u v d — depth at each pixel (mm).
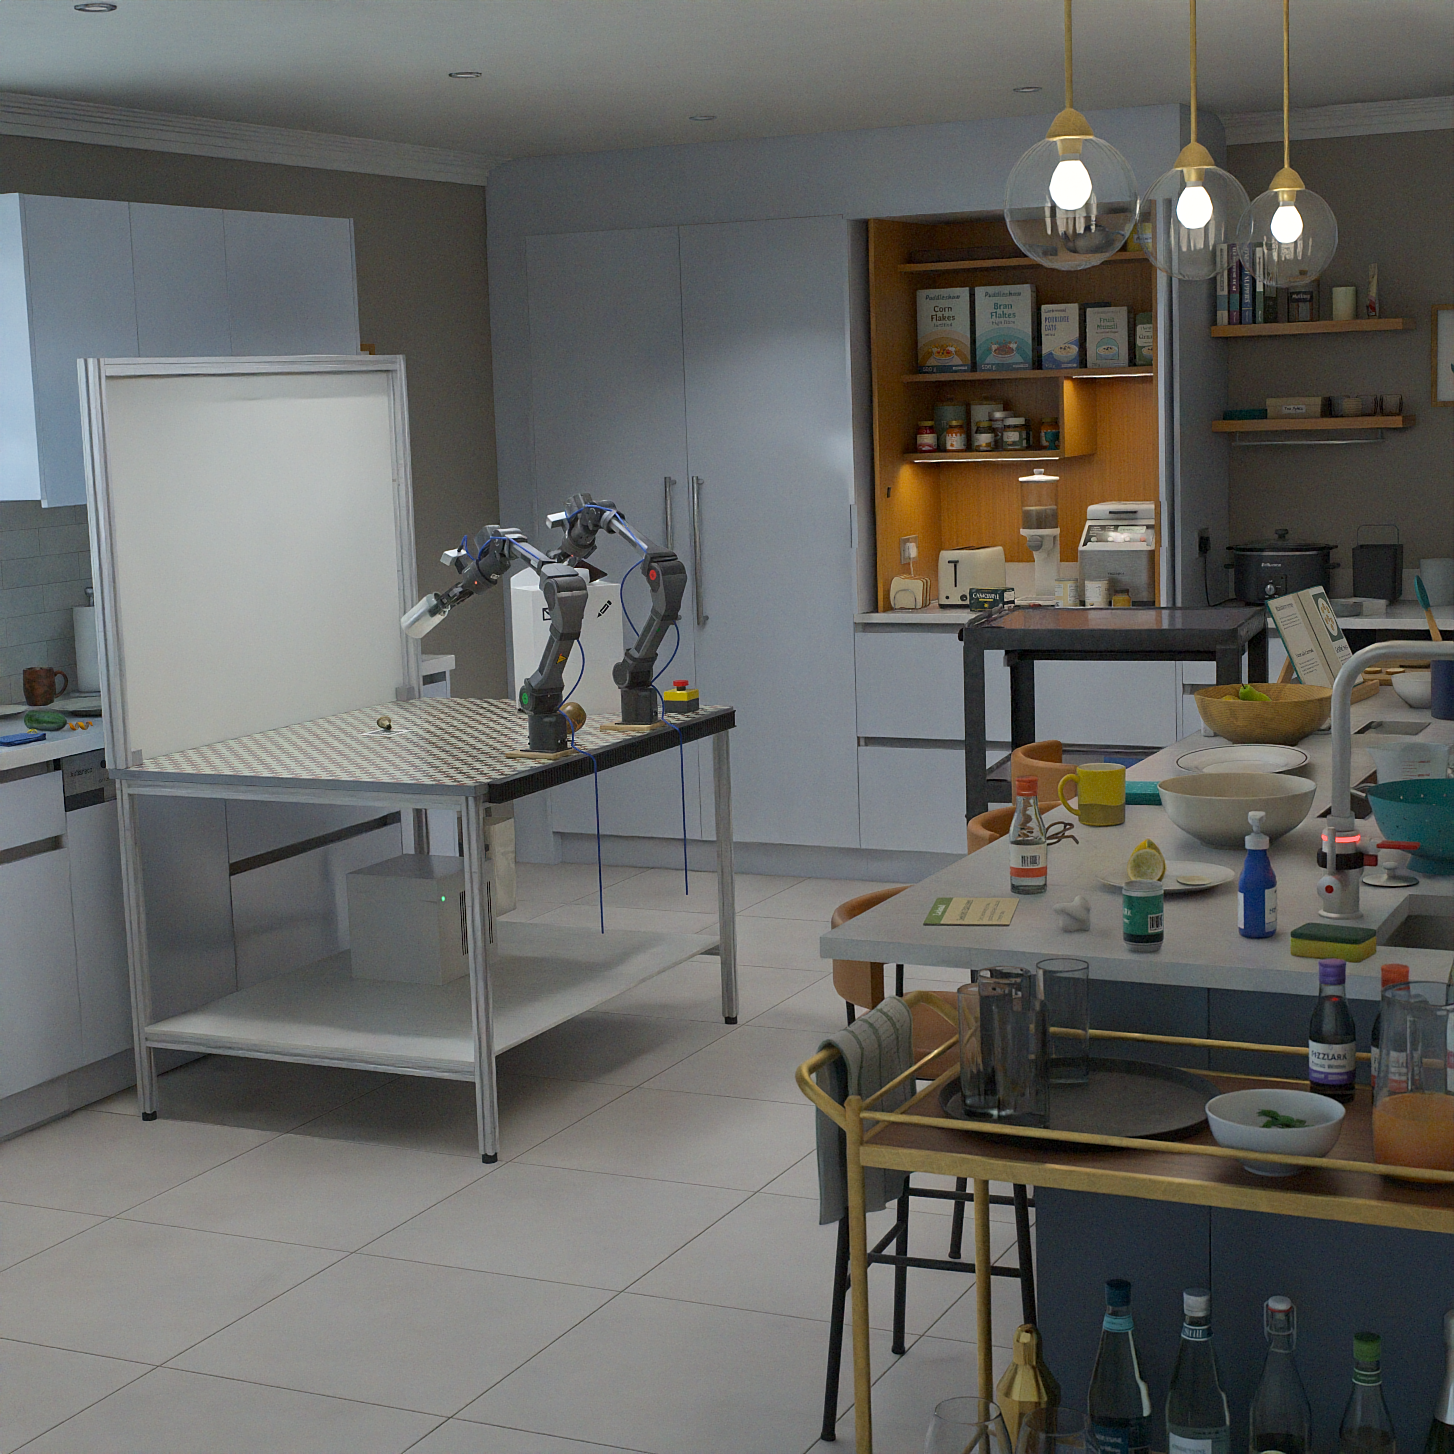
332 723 6313
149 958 6033
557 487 8480
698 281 8138
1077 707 7777
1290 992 3095
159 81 6073
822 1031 6367
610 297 8287
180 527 5882
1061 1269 3296
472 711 6450
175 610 5875
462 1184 5243
